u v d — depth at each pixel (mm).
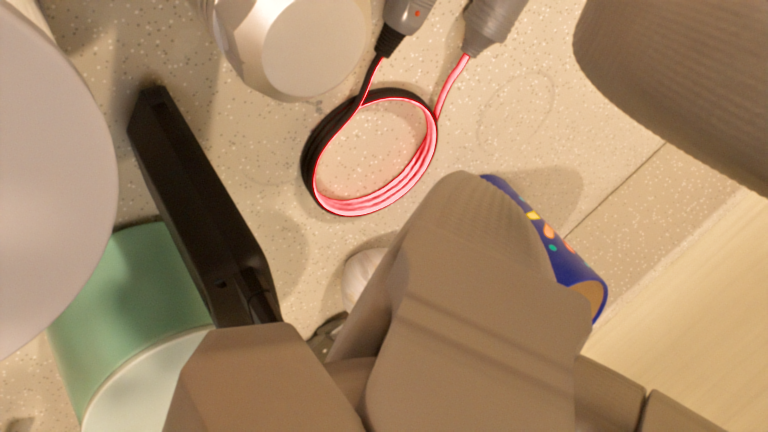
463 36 388
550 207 545
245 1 194
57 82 188
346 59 212
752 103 78
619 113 512
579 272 416
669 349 529
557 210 553
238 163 364
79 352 318
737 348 507
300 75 207
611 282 550
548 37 423
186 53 311
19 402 391
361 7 204
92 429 312
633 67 84
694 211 539
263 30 193
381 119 395
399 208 453
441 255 50
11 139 192
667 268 551
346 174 409
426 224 54
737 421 491
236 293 246
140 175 338
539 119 468
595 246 567
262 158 370
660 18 82
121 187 337
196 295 325
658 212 552
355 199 423
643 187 565
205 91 327
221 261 244
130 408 313
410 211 460
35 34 179
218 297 250
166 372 311
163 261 334
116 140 320
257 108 348
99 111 200
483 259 52
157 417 325
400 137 412
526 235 66
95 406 304
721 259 534
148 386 310
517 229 66
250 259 241
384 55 349
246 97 341
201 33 308
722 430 102
